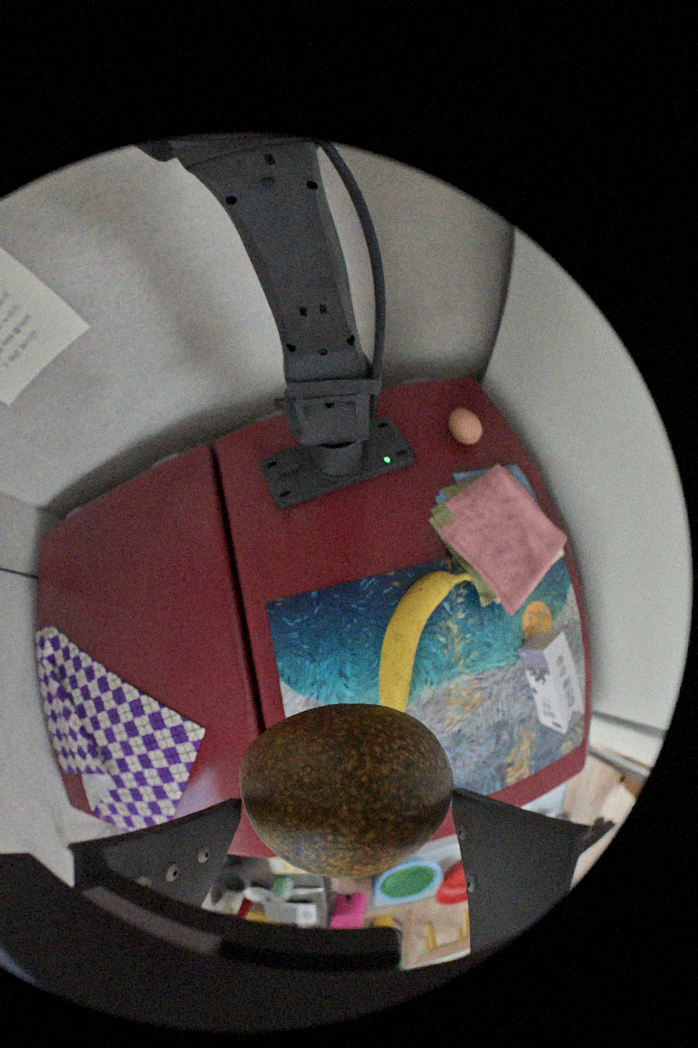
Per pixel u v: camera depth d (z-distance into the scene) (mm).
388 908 674
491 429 235
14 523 514
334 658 276
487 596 208
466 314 201
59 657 432
